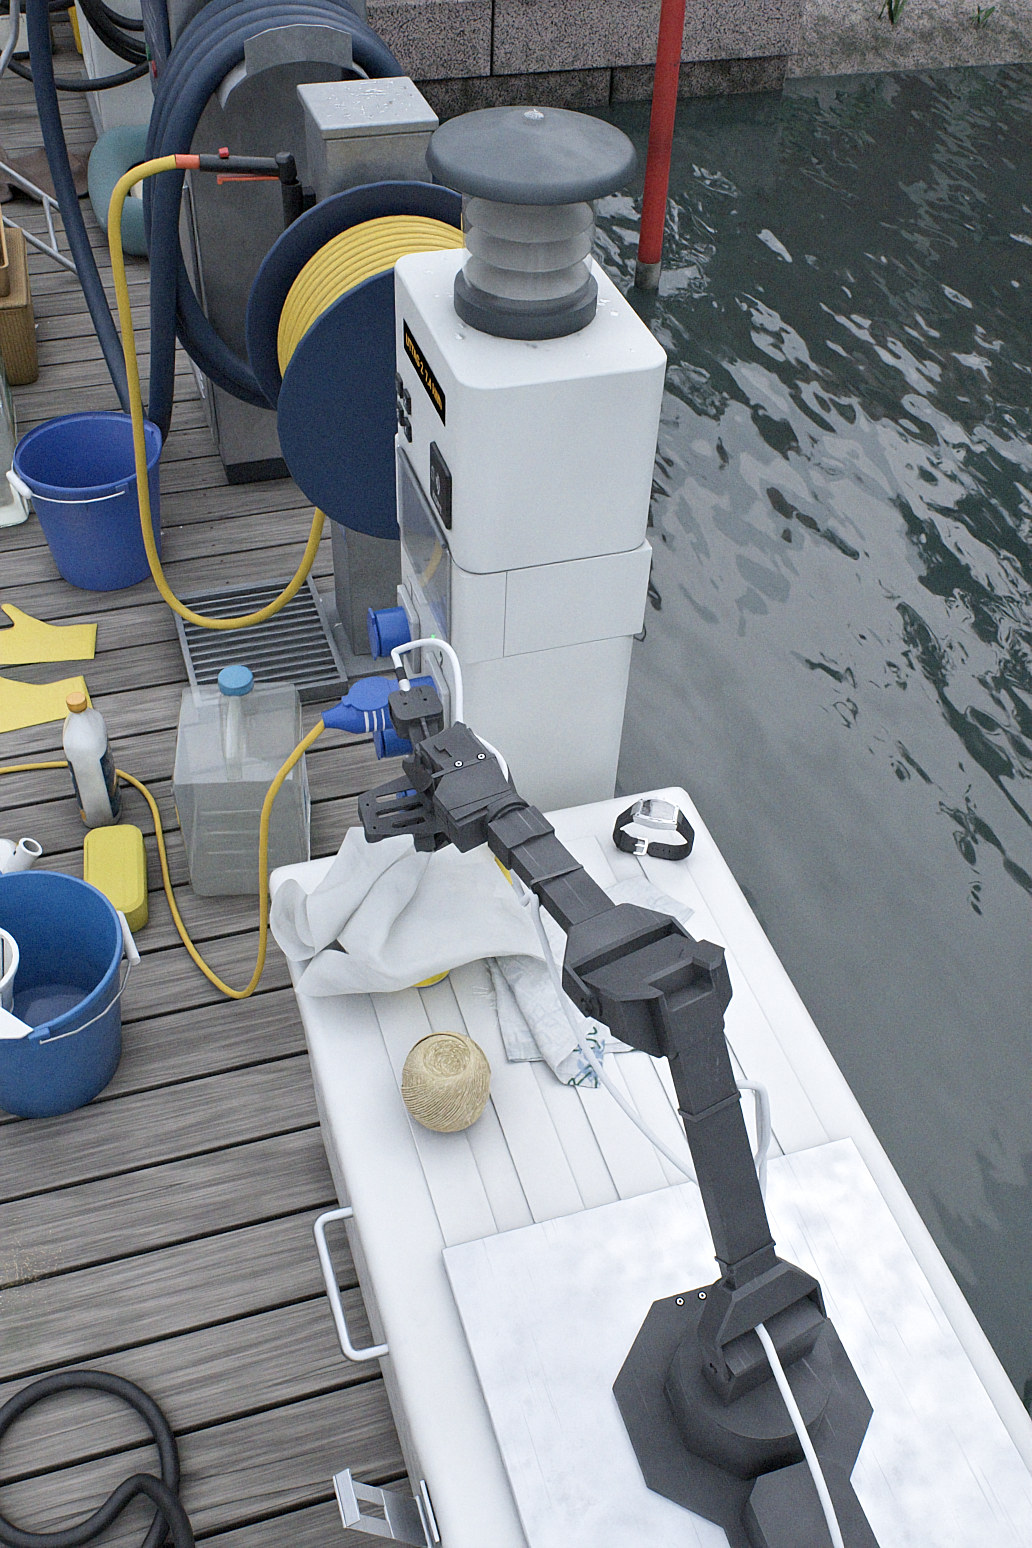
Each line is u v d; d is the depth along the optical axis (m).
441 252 1.578
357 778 2.520
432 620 1.718
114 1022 1.988
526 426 1.422
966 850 3.073
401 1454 1.717
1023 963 2.861
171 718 2.608
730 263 5.011
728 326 4.683
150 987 2.187
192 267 2.782
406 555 1.794
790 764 3.238
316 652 2.699
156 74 2.728
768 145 5.787
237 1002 2.173
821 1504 1.101
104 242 3.948
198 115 2.344
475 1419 1.202
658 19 5.835
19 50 4.890
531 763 1.766
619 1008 1.024
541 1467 1.165
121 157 4.095
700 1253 1.303
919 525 3.924
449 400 1.433
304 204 2.201
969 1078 2.664
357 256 2.030
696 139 5.800
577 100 6.001
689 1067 1.034
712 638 3.543
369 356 1.973
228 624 2.664
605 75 5.962
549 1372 1.220
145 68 4.097
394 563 2.608
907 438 4.240
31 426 3.276
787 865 3.022
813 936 2.889
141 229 3.780
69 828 2.410
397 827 1.366
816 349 4.599
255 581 2.846
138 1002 2.167
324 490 2.101
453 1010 1.497
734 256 5.052
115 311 3.673
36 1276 1.858
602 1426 1.190
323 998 1.501
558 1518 1.137
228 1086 2.069
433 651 1.747
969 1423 1.202
